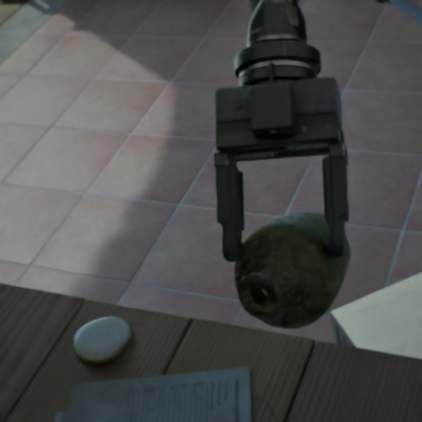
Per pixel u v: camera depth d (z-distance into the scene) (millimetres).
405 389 829
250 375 881
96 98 3206
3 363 966
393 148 2581
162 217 2532
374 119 2727
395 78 2901
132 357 934
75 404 895
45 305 1032
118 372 921
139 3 3846
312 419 822
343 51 3123
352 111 2789
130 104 3118
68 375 932
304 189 2505
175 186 2646
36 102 3275
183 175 2685
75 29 3755
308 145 612
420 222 2288
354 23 3282
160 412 864
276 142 605
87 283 2357
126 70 3342
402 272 2150
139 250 2428
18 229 2627
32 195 2763
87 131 3023
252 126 589
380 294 1205
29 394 920
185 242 2417
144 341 950
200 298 2219
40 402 908
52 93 3309
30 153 2978
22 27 3890
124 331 954
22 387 931
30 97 3318
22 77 3477
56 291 2356
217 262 2321
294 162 2624
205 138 2835
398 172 2481
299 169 2590
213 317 2154
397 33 3152
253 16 634
